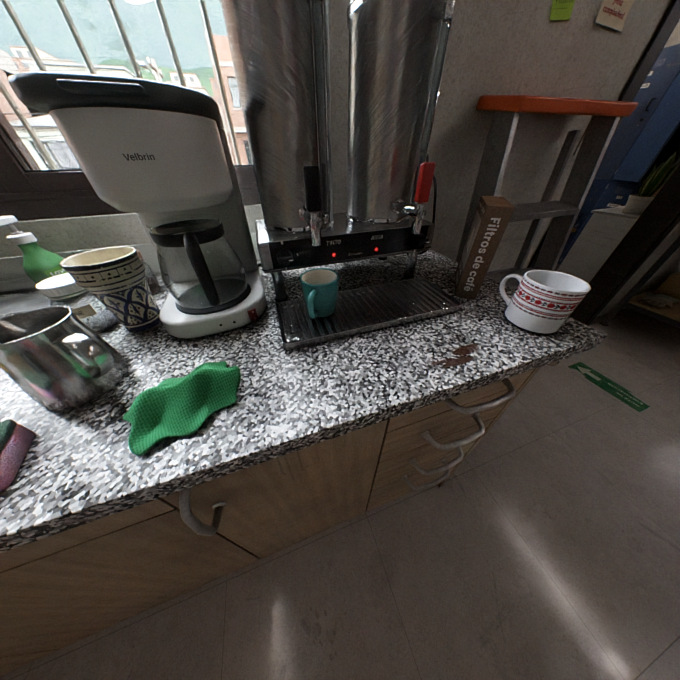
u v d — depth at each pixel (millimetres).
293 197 369
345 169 606
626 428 1104
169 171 244
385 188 409
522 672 588
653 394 1256
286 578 728
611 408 1192
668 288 1622
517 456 1010
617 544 778
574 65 638
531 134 716
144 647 629
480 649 617
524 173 791
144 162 231
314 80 288
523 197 851
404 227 439
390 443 446
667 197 1273
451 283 521
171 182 249
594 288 1640
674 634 631
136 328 384
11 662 487
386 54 312
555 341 353
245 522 445
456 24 508
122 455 227
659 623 646
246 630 649
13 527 183
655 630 636
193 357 339
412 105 346
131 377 309
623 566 736
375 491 628
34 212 483
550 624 648
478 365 315
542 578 718
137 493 203
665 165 1331
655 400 1225
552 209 722
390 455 489
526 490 907
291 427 247
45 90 187
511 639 629
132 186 240
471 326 388
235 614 672
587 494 893
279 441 235
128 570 398
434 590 702
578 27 587
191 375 257
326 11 286
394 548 780
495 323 393
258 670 598
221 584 720
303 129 322
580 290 339
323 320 384
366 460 459
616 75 693
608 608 669
